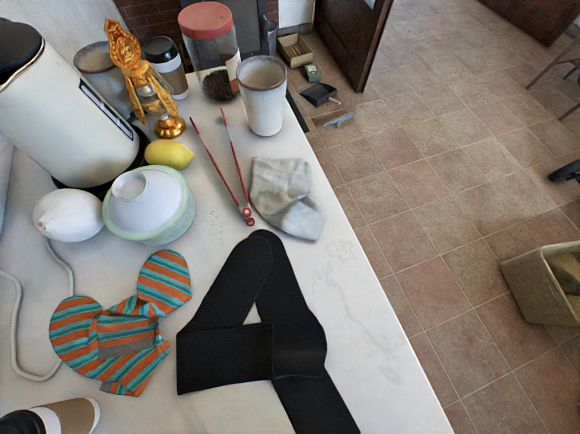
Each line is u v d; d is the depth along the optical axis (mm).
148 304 323
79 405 274
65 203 334
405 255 1320
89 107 336
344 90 1862
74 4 986
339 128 1697
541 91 1906
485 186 1515
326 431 295
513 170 1571
